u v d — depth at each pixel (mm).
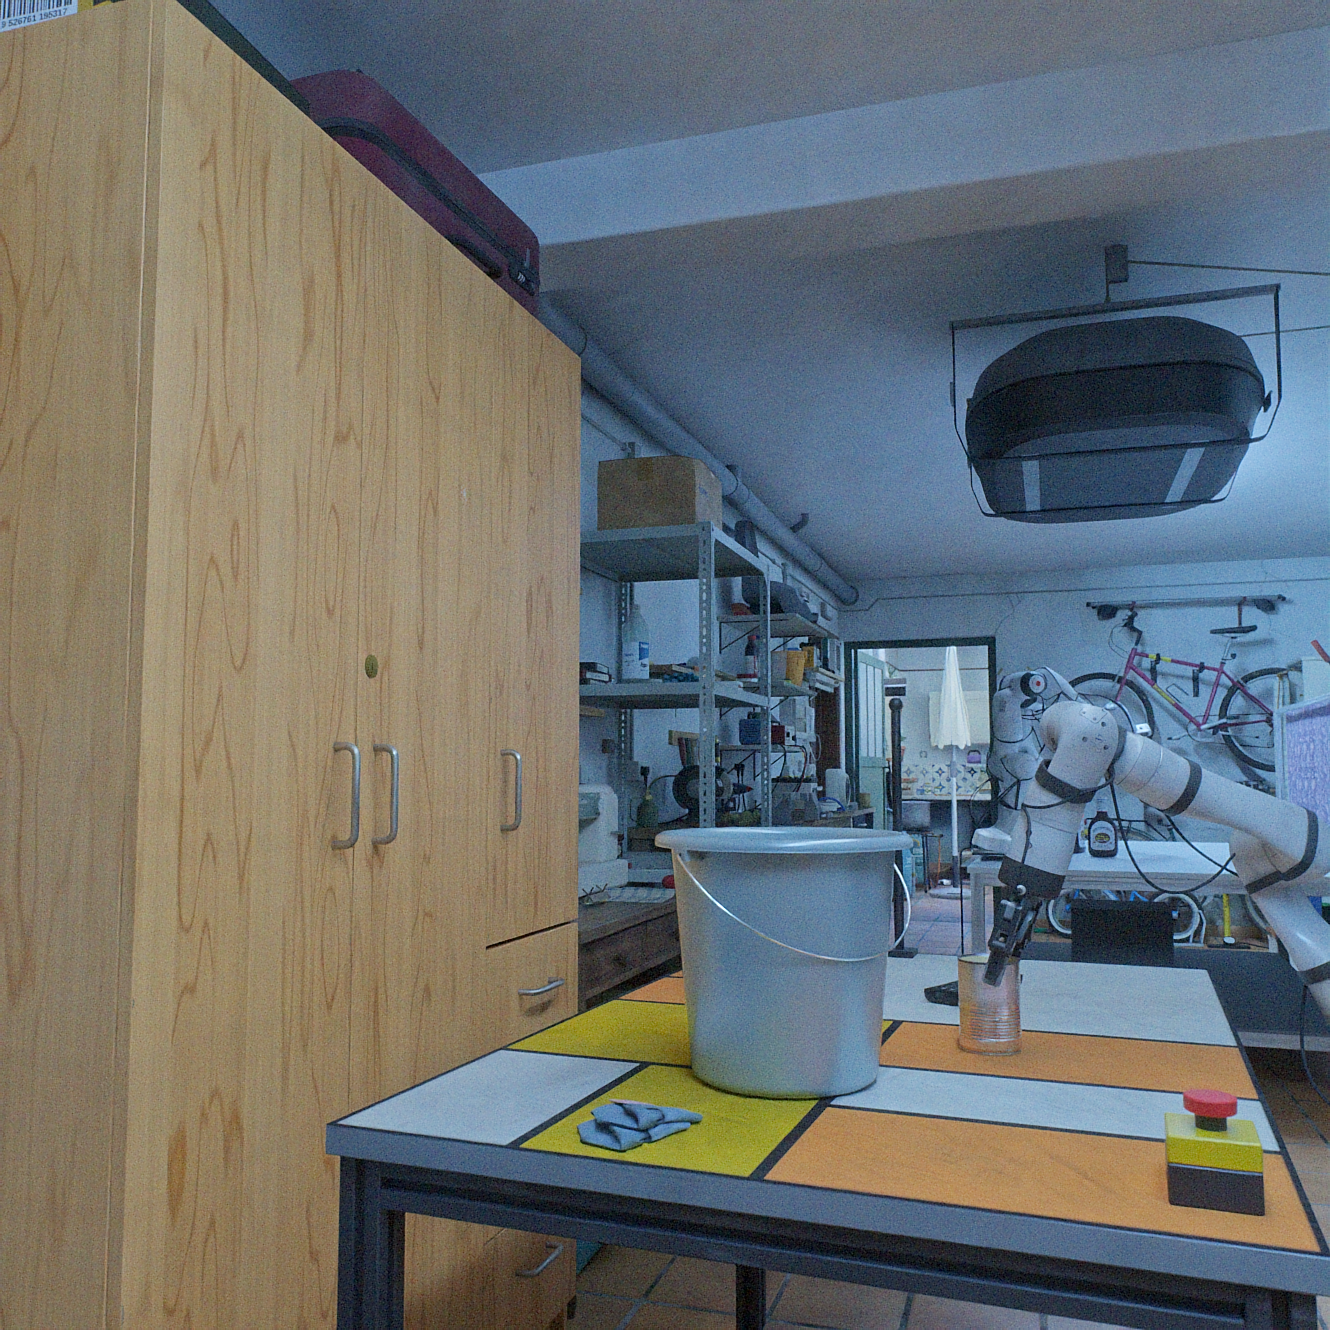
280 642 1442
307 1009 1476
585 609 3940
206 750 1310
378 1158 1116
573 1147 1070
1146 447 3105
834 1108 1195
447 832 1829
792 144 2559
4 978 1246
